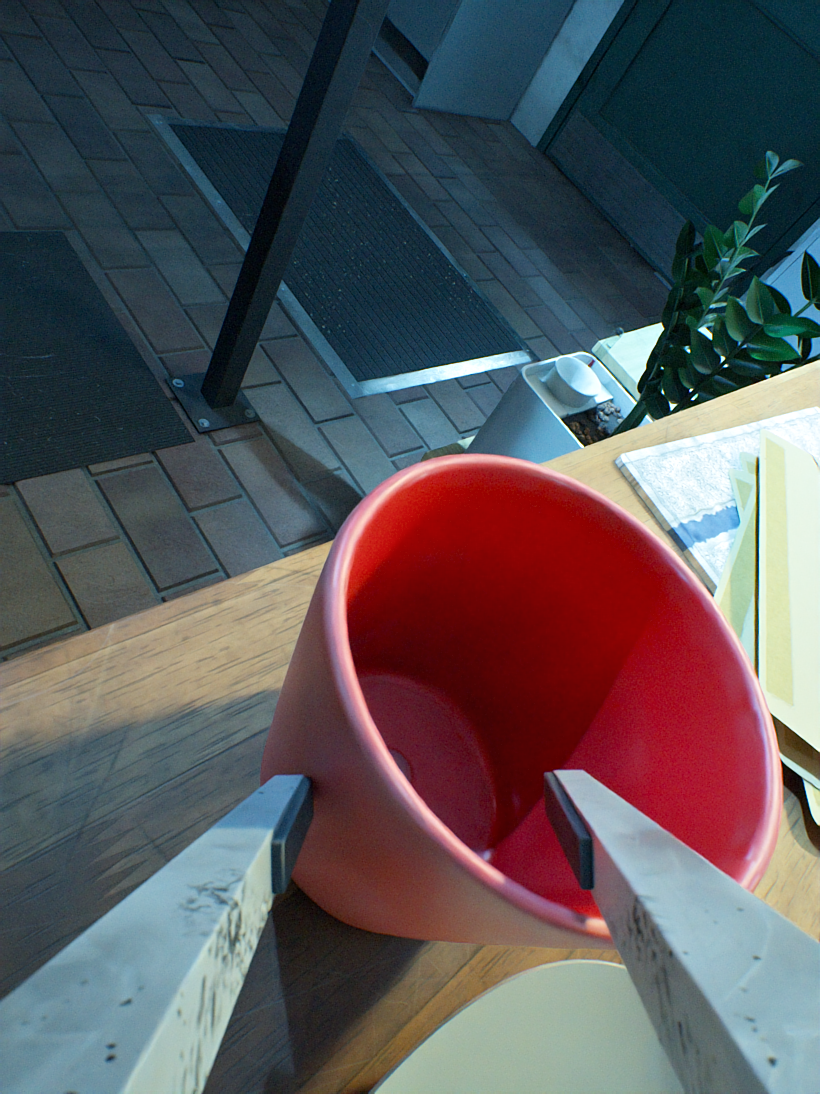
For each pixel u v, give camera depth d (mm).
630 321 2480
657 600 186
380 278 1933
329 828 144
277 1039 171
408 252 2076
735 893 88
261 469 1387
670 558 182
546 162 2978
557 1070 172
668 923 81
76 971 74
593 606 197
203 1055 77
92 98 1825
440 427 1698
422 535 181
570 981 175
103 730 192
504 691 224
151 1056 62
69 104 1768
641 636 191
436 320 1938
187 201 1759
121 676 202
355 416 1599
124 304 1479
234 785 199
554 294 2342
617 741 193
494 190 2592
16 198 1506
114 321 1430
